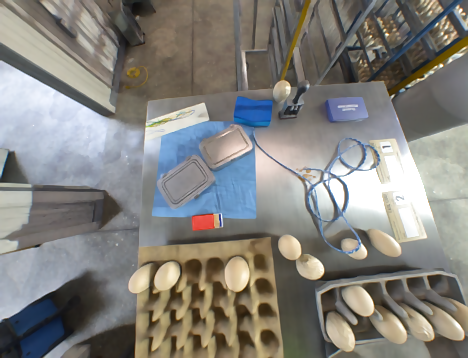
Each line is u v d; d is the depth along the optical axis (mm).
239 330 214
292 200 279
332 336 190
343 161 291
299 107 283
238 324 219
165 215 277
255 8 915
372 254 254
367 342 197
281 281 249
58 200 844
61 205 870
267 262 240
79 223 962
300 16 577
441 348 210
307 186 284
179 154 303
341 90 331
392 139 301
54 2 897
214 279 231
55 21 900
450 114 750
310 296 242
